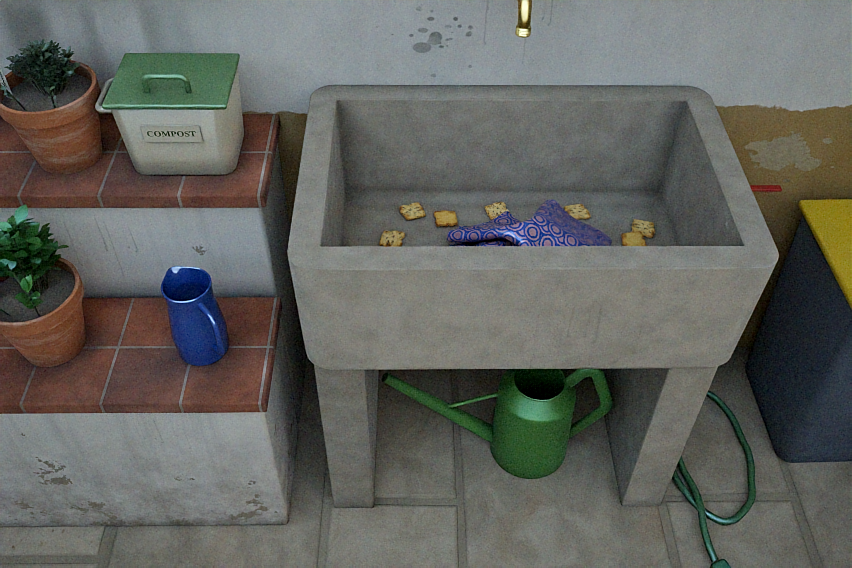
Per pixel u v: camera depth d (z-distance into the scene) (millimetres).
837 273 1642
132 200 1489
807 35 1559
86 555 1791
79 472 1668
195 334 1485
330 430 1645
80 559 1785
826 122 1700
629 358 1441
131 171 1528
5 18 1506
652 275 1287
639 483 1808
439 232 1676
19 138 1592
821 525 1858
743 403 2082
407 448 1980
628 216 1716
